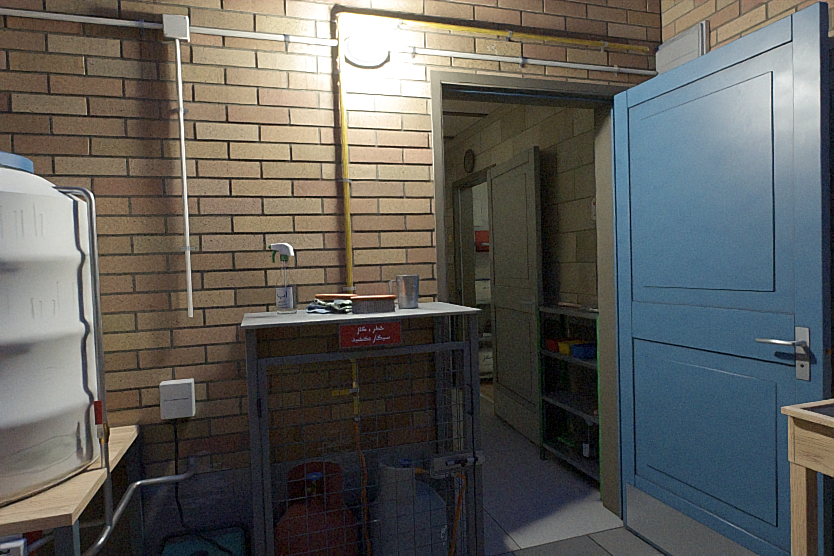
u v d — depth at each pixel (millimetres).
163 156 1869
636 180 2320
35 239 1284
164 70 1862
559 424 3537
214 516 1945
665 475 2235
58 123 1767
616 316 2530
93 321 1436
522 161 3617
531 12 2305
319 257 2043
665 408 2212
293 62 1997
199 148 1903
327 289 2055
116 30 1814
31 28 1737
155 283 1868
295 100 2002
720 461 1966
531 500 2810
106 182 1813
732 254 1880
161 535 1891
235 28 1931
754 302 1813
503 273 4063
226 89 1926
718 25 2208
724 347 1923
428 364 2190
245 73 1944
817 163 1588
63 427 1343
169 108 1870
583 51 2387
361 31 2074
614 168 2502
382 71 2103
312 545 1714
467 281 5283
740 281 1855
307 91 2018
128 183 1834
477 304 5848
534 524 2555
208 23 1903
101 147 1807
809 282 1626
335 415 2075
